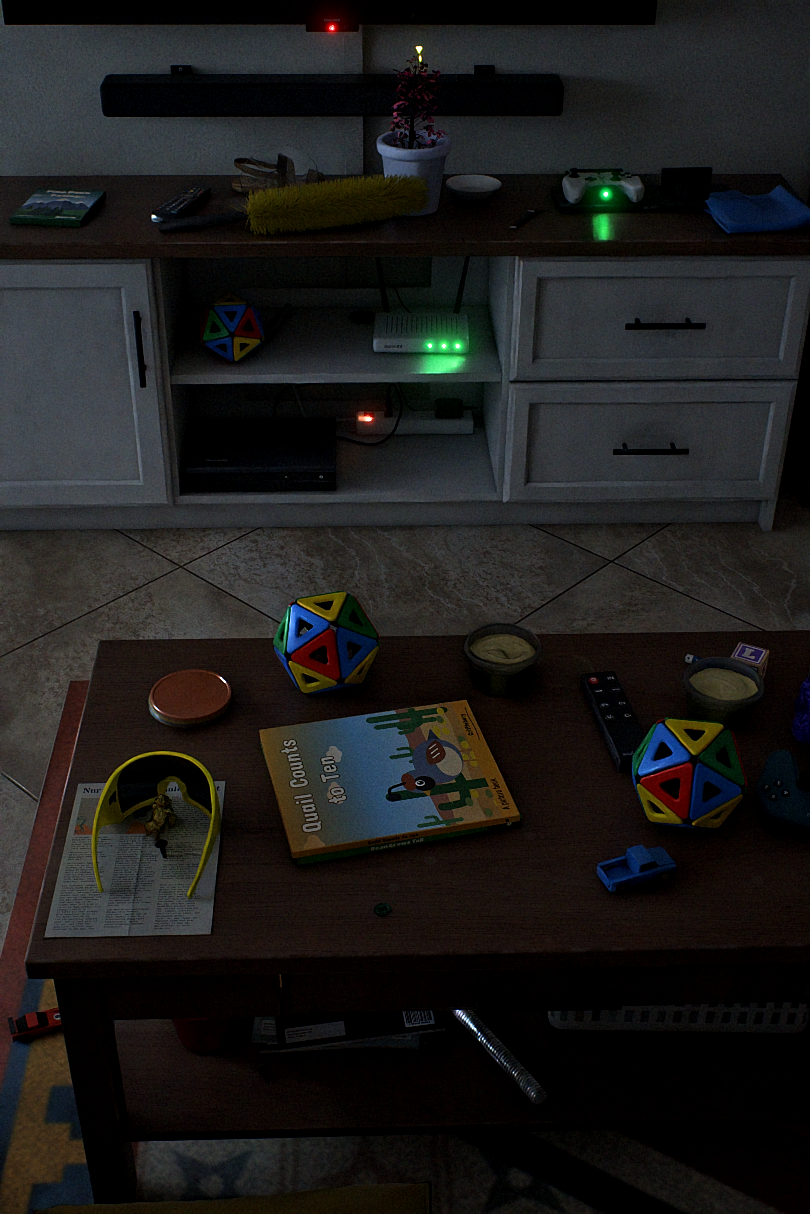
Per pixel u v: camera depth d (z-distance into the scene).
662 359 2.812
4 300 2.702
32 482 2.909
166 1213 1.588
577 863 1.579
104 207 2.784
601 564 2.942
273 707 1.802
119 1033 1.783
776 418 2.887
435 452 3.123
